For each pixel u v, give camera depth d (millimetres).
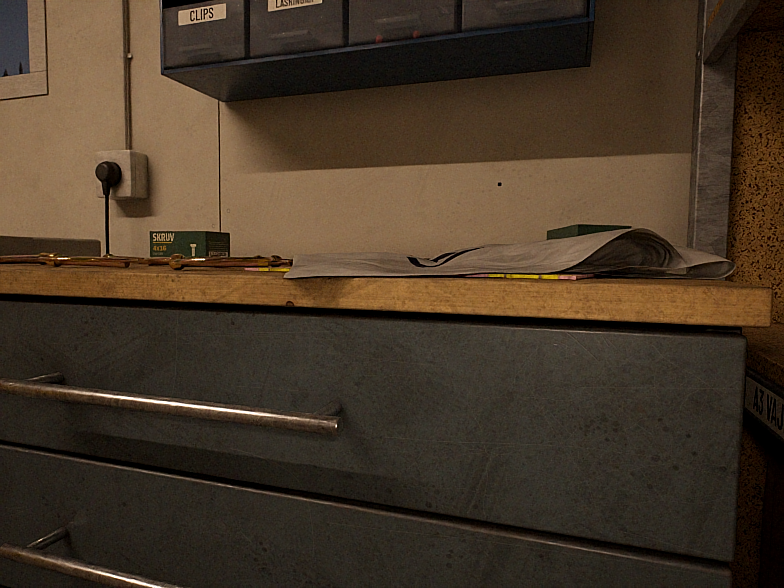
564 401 329
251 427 404
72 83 1051
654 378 312
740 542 677
